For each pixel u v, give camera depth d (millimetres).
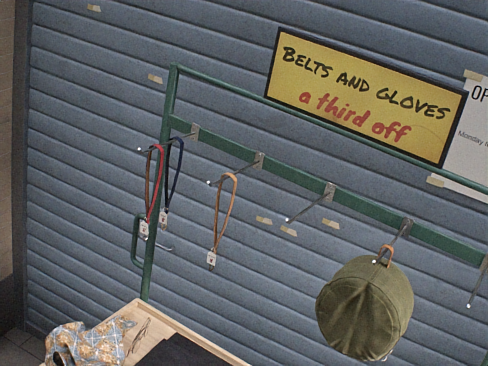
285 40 1213
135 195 1988
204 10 1629
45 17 1887
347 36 1480
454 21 1352
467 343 1630
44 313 2446
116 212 2044
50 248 2277
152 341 1587
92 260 2186
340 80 1179
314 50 1187
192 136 1411
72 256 2235
